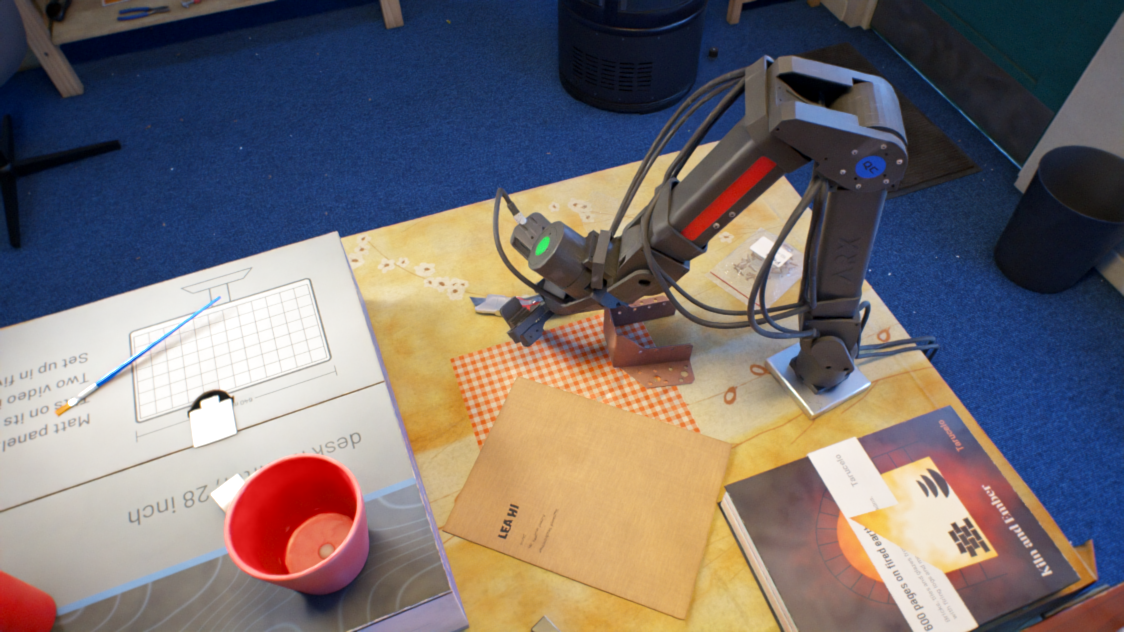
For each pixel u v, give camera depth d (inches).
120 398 29.57
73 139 92.01
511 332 34.08
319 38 104.59
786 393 35.75
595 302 31.52
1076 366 71.40
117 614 24.59
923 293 76.82
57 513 26.70
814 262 27.19
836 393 35.01
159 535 26.21
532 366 36.69
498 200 32.53
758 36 104.40
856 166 23.32
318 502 25.94
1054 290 76.05
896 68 99.92
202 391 29.75
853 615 27.73
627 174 44.73
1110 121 72.85
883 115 22.95
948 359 71.95
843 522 29.87
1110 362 71.65
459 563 30.94
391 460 27.93
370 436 28.53
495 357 37.02
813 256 26.89
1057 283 74.93
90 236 82.13
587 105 95.30
